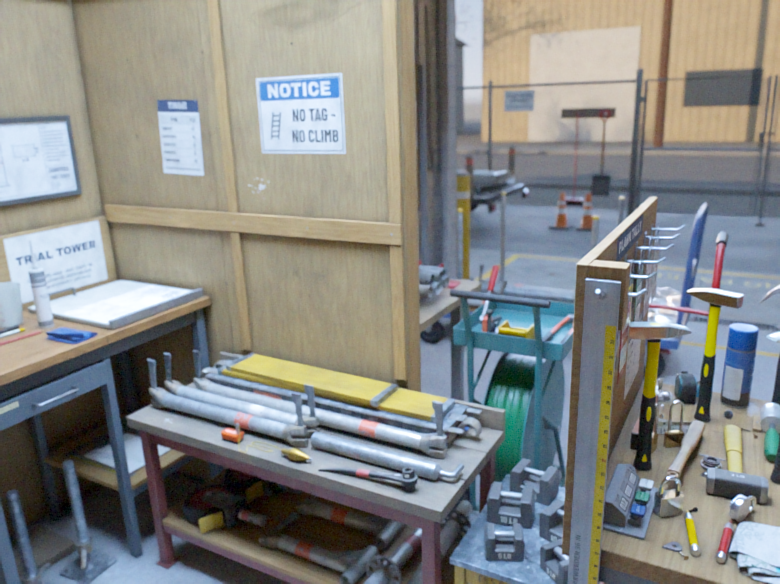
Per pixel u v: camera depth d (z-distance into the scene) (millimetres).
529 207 10163
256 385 2327
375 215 2148
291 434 2019
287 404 2196
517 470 2011
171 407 2274
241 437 2073
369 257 2203
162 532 2391
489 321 2394
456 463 1910
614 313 972
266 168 2322
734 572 1041
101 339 2198
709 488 1241
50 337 2185
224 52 2279
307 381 2246
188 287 2688
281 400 2226
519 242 7716
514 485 2022
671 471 1260
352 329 2320
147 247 2749
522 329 2357
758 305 5151
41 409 2044
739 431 1424
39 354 2053
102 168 2760
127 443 2729
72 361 2152
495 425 2092
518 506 1911
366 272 2226
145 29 2434
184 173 2527
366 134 2085
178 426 2193
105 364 2258
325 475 1872
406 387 2270
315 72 2118
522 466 2032
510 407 2331
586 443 1048
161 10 2371
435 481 1823
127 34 2486
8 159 2433
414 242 2180
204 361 2681
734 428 1431
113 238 2845
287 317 2459
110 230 2841
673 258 6717
